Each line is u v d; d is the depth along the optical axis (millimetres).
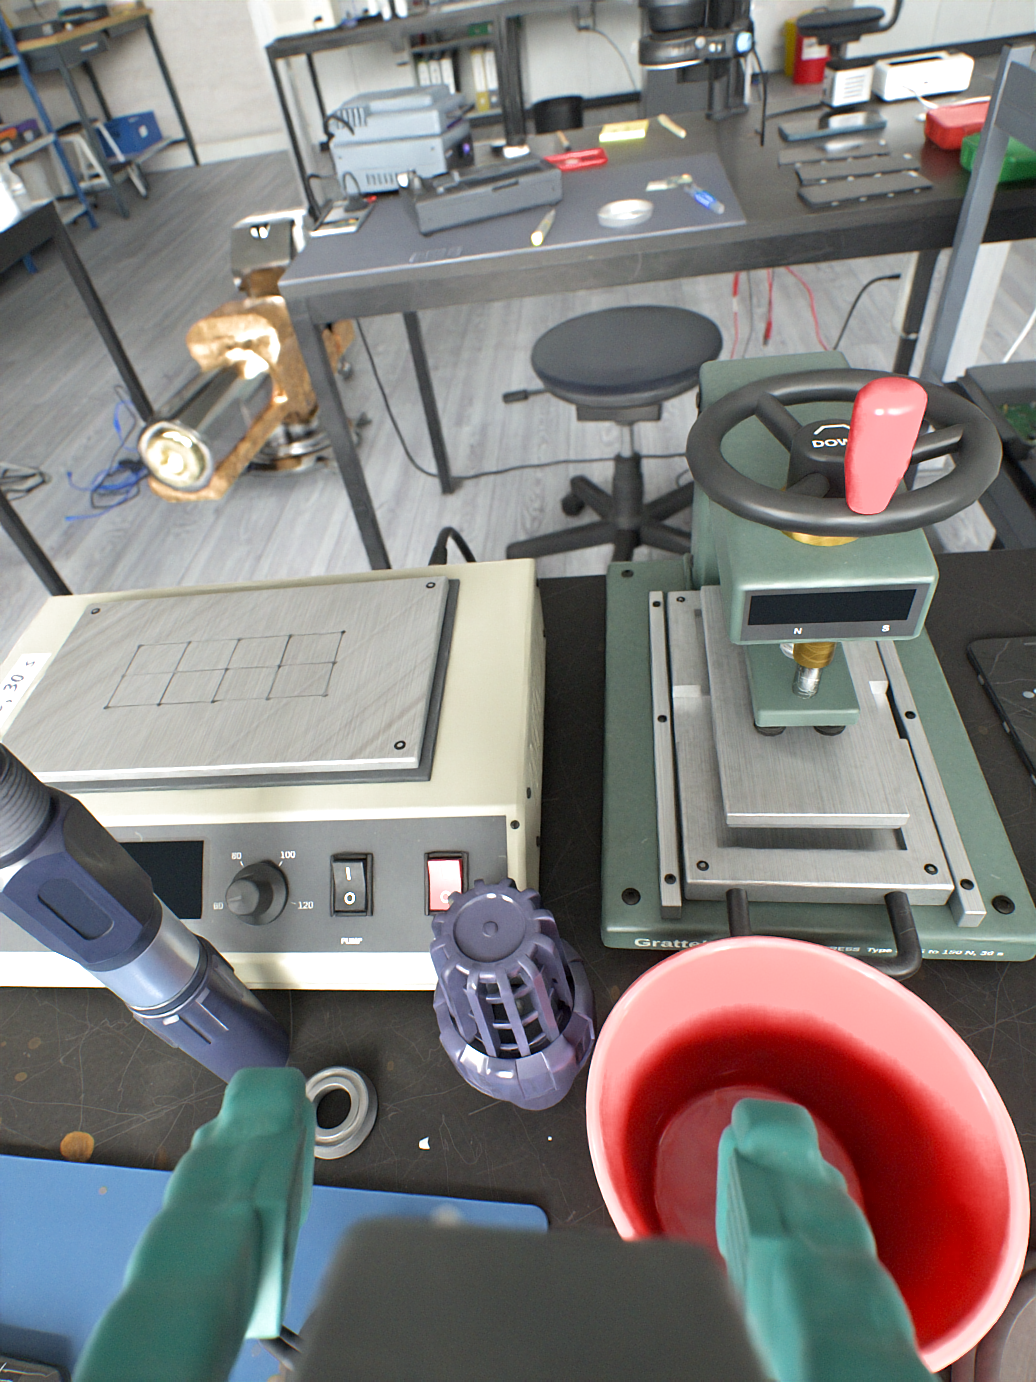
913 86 1230
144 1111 320
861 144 1095
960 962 314
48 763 353
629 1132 242
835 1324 104
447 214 1070
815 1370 96
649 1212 256
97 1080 332
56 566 2052
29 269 4192
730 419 279
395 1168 293
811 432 263
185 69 5304
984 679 408
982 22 4355
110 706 374
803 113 1280
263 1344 222
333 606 402
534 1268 57
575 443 2097
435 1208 279
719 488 248
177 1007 257
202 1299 101
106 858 217
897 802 297
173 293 3566
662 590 456
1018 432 863
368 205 1217
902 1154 237
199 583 1897
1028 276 2412
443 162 1228
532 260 999
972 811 329
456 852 311
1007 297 2332
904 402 198
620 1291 55
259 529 2029
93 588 1952
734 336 2408
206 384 1719
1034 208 913
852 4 4369
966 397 920
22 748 362
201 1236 115
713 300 2620
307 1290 267
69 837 201
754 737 328
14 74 4285
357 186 1186
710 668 360
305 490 2133
